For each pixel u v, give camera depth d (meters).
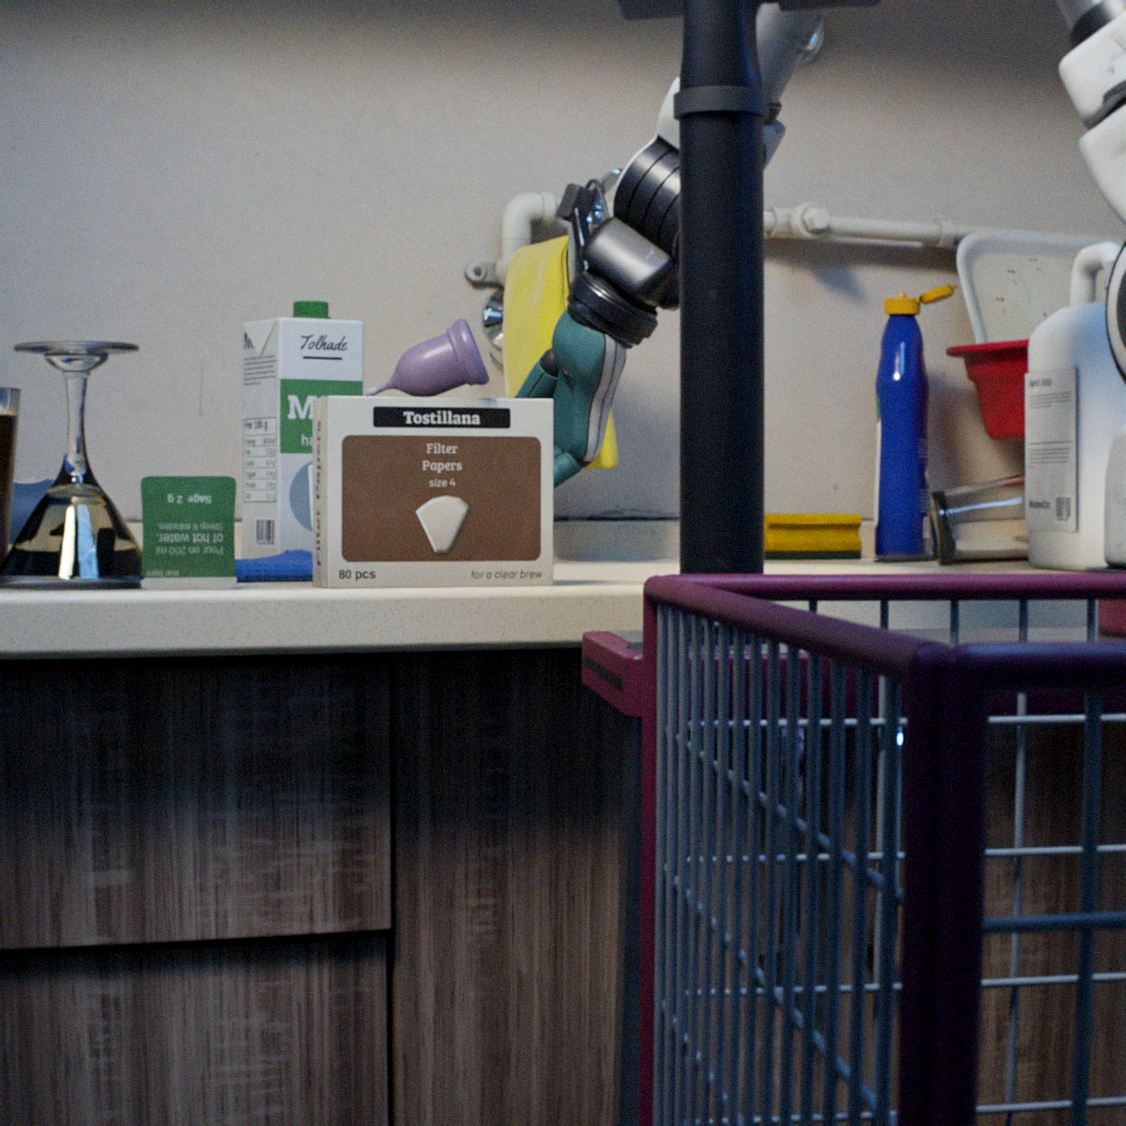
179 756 1.385
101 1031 1.380
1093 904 0.569
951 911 0.560
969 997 0.560
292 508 1.717
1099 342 1.766
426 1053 1.460
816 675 0.703
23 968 1.362
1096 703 0.568
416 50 2.096
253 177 2.043
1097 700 0.568
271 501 1.721
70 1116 1.374
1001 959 1.622
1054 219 2.362
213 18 2.024
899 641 0.589
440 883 1.461
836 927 0.671
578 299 1.567
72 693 1.360
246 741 1.401
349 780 1.426
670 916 1.009
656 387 2.195
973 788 0.559
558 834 1.490
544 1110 1.492
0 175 1.957
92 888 1.367
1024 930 0.563
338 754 1.423
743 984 1.544
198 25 2.019
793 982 0.740
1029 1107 1.100
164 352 2.017
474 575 1.466
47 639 1.298
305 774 1.415
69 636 1.303
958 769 0.559
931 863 0.565
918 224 2.257
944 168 2.310
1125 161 1.254
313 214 2.065
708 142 1.169
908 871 0.569
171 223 2.016
